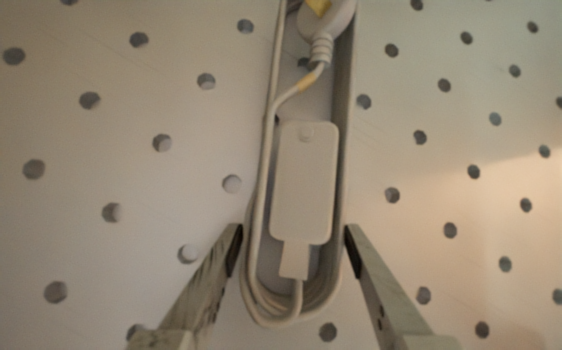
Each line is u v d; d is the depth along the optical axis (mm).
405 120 191
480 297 181
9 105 150
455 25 211
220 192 162
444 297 177
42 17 159
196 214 158
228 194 163
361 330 165
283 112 176
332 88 185
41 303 139
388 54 209
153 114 162
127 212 152
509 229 193
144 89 163
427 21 207
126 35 166
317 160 125
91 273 145
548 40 225
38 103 152
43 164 159
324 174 124
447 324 175
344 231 138
